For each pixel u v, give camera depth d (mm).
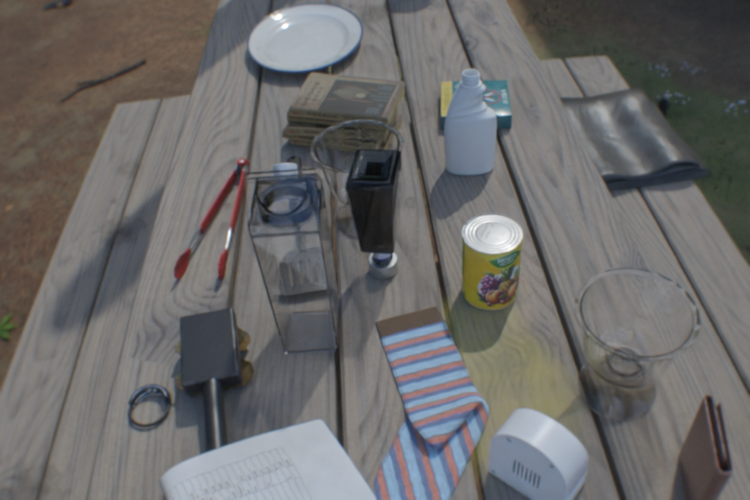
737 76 2769
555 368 824
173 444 776
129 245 1528
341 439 1613
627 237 989
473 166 1108
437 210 1062
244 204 1154
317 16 1611
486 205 1064
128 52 3300
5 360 1852
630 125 1679
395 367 837
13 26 3729
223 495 666
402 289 941
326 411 800
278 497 680
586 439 748
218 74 1452
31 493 1069
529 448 644
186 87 2971
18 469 1104
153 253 1030
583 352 839
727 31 3090
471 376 825
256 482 688
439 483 718
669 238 1436
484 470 731
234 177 1134
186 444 776
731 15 3222
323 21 1602
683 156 1557
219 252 1022
